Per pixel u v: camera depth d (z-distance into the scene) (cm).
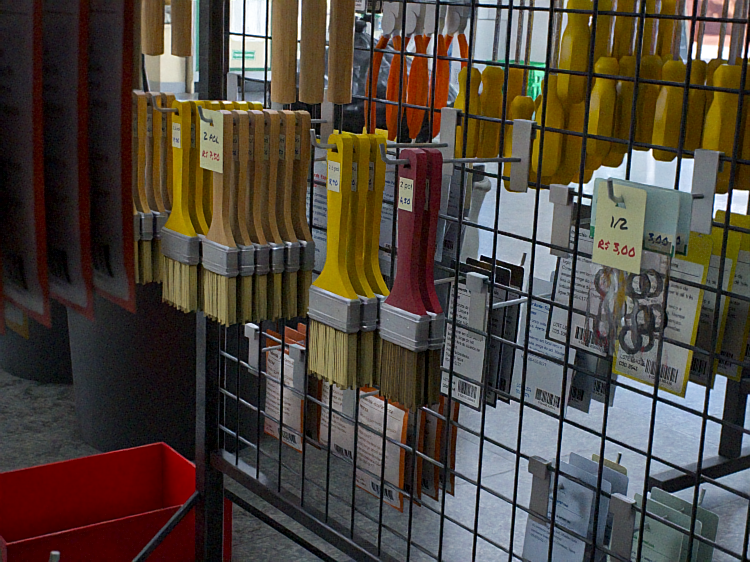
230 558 184.4
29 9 39.2
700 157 92.3
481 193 309.0
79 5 39.9
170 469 199.0
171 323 215.6
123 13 40.9
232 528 198.0
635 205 86.2
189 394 220.5
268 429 157.8
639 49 95.8
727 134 99.1
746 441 247.2
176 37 129.8
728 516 211.0
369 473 132.4
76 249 42.0
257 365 149.7
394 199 122.9
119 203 42.6
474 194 308.0
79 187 41.4
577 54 108.1
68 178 41.6
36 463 220.5
